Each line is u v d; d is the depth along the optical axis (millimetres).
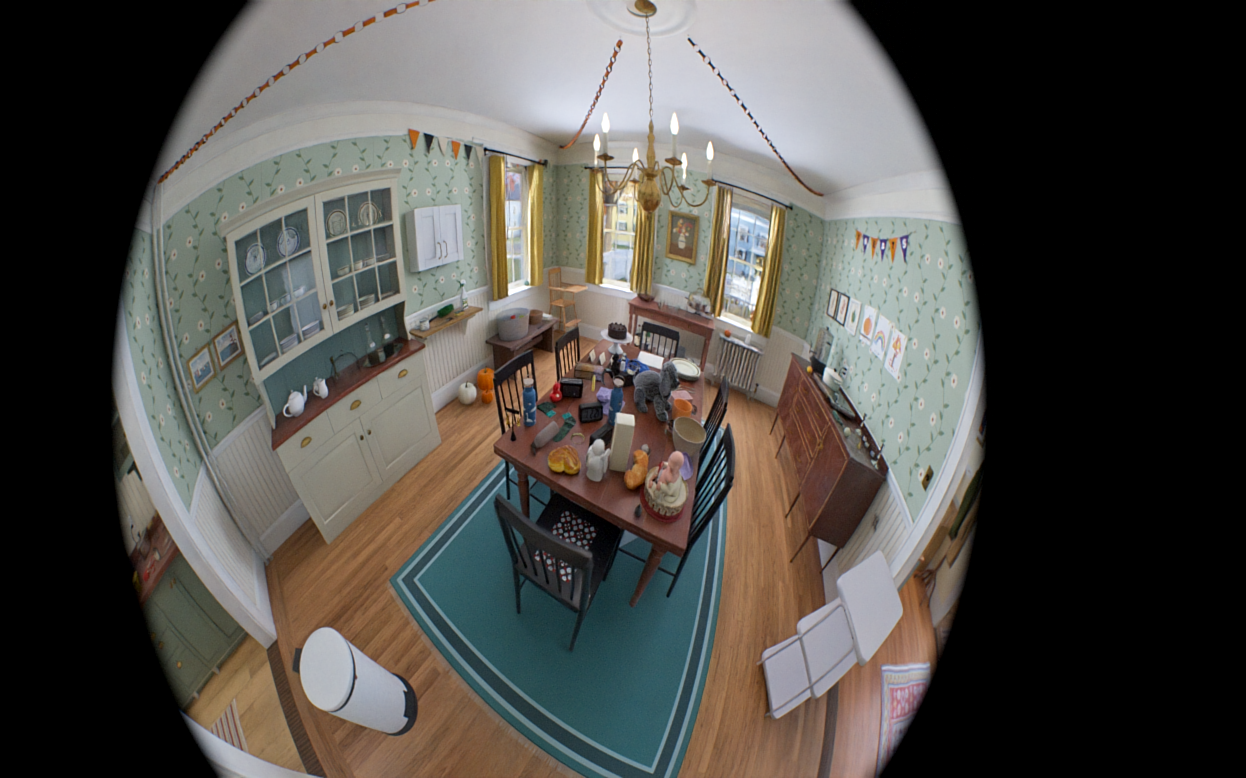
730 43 506
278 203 718
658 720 817
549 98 1791
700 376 1824
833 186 1058
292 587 1075
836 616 556
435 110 1628
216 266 495
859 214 778
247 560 829
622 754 718
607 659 1113
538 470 1138
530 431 1339
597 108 1940
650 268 3332
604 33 824
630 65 1113
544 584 1035
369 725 550
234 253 532
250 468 1018
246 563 797
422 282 2272
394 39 598
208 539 412
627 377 1638
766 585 1223
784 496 1764
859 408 1033
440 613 1275
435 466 2206
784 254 2153
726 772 471
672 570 1475
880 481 615
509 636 1220
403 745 661
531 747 778
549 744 789
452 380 2963
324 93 668
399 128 1457
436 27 646
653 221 3032
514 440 1280
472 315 2714
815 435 1327
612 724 846
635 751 718
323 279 1199
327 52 374
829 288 1621
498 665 1092
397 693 775
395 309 2034
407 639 1118
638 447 1242
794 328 2390
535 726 858
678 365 1878
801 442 1563
